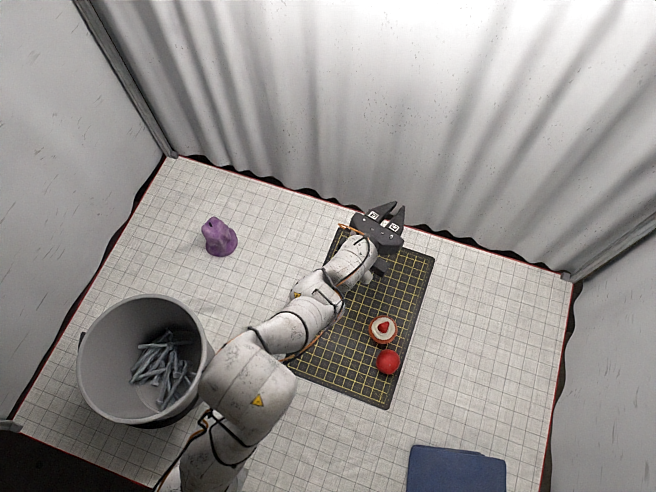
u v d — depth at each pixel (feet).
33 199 3.424
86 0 3.194
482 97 2.864
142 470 3.716
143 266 4.401
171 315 3.774
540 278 4.315
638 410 2.772
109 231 4.458
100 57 3.622
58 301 4.066
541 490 5.712
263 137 4.167
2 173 3.106
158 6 3.075
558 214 3.643
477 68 2.654
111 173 4.216
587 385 3.525
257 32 2.980
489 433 3.798
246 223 4.568
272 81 3.337
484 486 3.502
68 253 3.943
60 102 3.419
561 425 3.664
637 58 2.252
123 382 3.772
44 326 3.966
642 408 2.739
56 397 3.942
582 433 3.328
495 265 4.370
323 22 2.723
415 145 3.495
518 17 2.321
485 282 4.305
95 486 5.777
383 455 3.742
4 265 3.376
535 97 2.702
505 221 3.919
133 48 3.568
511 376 3.973
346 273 2.937
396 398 3.912
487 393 3.921
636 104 2.526
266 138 4.154
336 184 4.407
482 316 4.180
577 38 2.287
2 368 3.648
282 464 3.723
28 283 3.660
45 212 3.571
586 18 2.187
